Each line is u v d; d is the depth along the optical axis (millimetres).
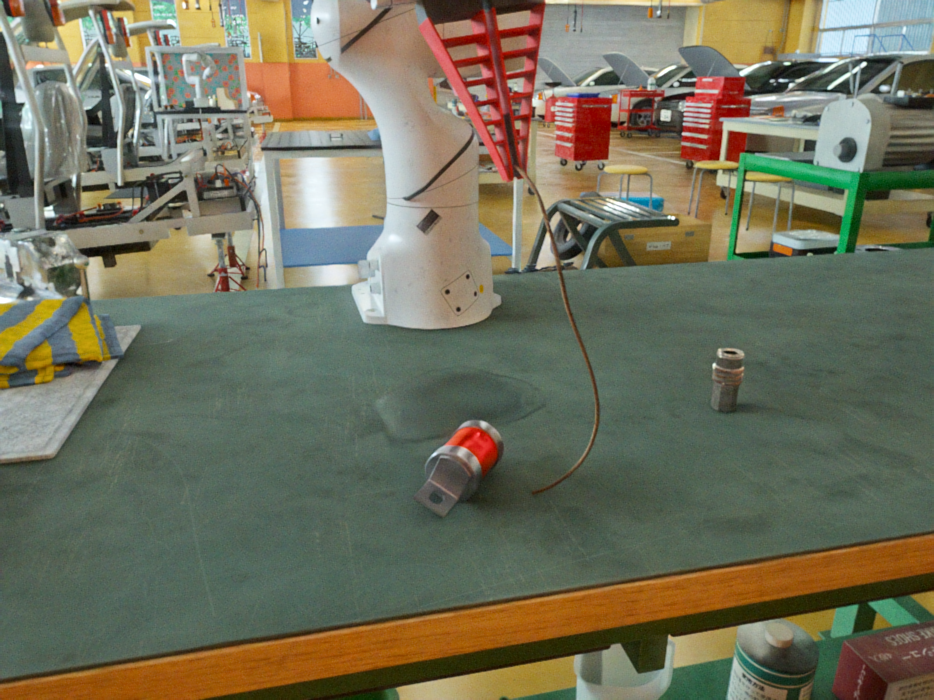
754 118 6262
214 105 7291
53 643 375
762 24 21693
